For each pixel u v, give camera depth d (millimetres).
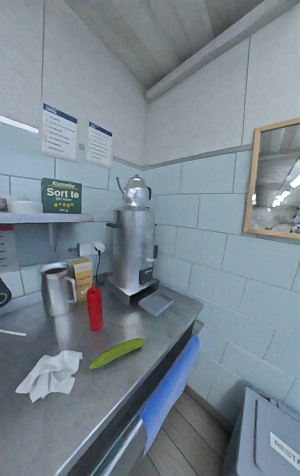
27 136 449
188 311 615
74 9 436
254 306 549
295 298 445
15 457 173
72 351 350
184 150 713
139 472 516
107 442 355
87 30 494
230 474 367
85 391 279
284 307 470
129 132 802
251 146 496
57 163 551
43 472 164
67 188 491
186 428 675
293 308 450
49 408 239
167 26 498
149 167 908
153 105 820
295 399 446
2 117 384
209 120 595
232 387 631
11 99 388
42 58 418
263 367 527
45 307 499
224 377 661
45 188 434
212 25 478
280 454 319
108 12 457
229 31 440
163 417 350
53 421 221
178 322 542
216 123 575
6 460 169
